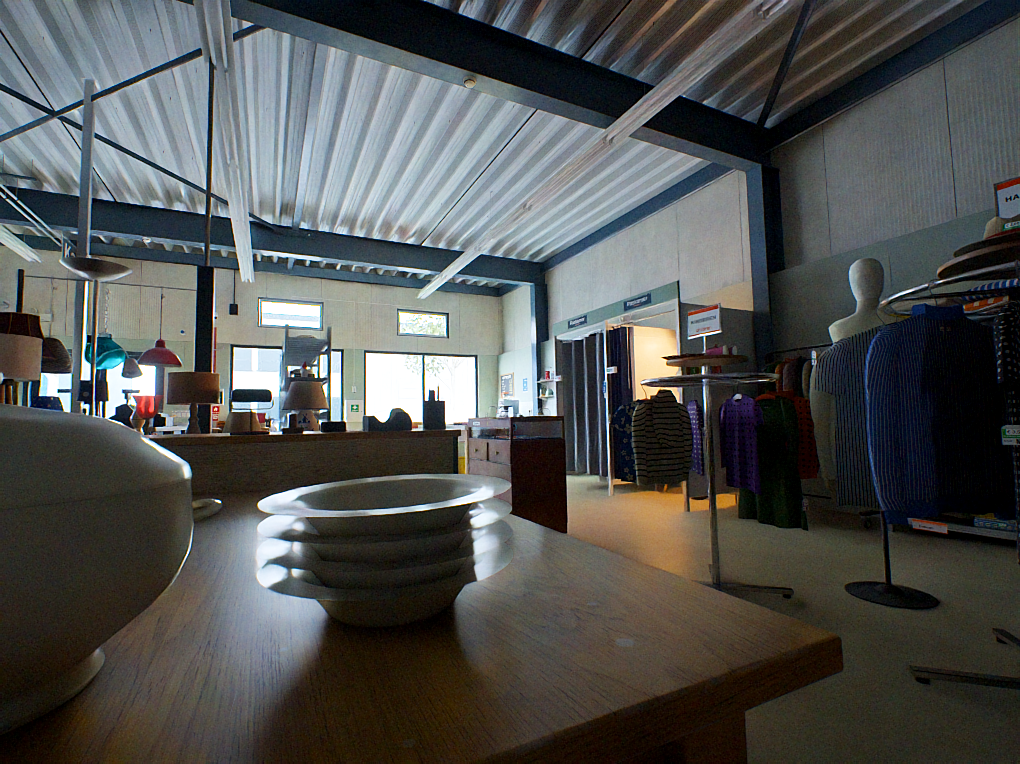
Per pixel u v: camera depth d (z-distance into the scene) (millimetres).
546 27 4108
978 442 1545
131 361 2754
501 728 269
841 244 4815
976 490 1522
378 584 394
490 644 370
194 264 8983
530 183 6774
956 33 3933
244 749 255
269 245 7751
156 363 3316
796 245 5226
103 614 281
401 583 398
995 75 3808
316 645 374
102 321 8391
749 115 5337
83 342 4312
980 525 3386
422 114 5261
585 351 6462
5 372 2332
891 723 1466
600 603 447
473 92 4837
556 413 6953
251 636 392
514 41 4068
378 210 7518
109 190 6508
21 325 2652
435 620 416
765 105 4780
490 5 3789
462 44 3887
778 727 1457
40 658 263
